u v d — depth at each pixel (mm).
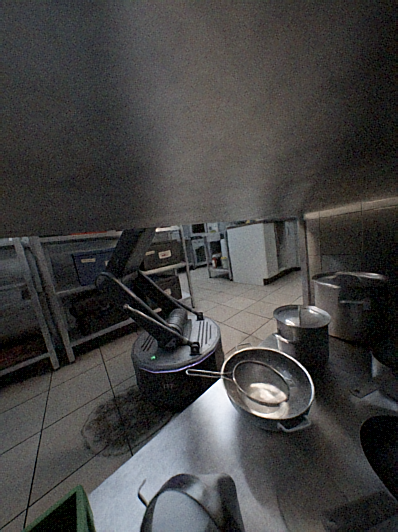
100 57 54
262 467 417
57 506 323
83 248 1546
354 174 254
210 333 918
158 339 814
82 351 1387
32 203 170
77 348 1446
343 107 97
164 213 328
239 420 531
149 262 1595
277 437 473
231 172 169
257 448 455
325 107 94
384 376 495
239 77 68
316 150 149
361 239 955
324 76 74
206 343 835
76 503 324
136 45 52
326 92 83
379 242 902
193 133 99
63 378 1101
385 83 83
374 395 543
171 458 462
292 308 828
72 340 1272
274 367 643
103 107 72
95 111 74
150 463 459
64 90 63
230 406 579
